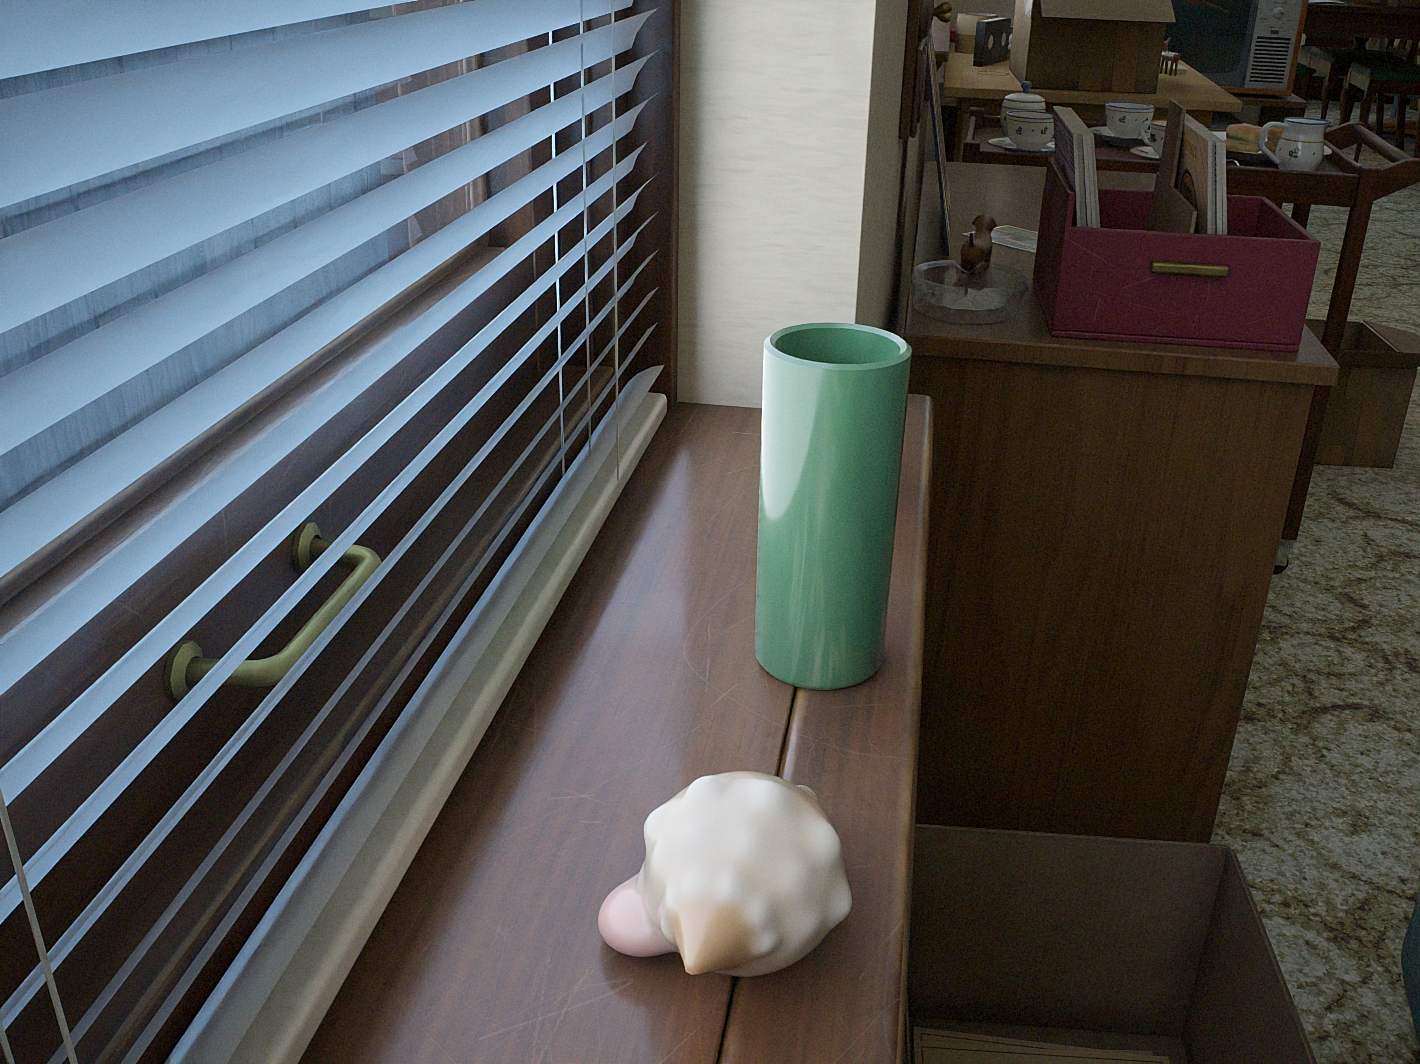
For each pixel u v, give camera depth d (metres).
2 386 0.213
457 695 0.462
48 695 0.311
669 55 0.692
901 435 0.475
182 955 0.326
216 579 0.299
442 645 0.496
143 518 0.376
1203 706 1.377
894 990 0.368
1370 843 1.700
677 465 0.703
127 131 0.252
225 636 0.394
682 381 0.787
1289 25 4.098
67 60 0.235
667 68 0.695
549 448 0.629
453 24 0.405
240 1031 0.302
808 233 0.737
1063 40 2.746
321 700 0.430
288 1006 0.330
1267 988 1.149
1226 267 1.186
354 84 0.353
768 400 0.470
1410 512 2.653
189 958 0.328
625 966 0.373
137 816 0.354
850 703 0.499
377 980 0.366
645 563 0.600
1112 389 1.249
